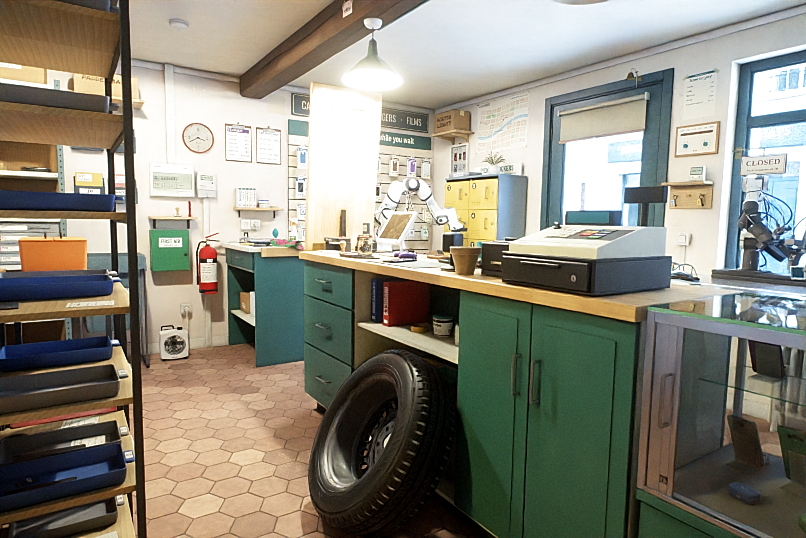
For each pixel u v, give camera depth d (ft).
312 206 9.625
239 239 14.096
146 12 9.950
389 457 5.321
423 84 14.873
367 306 8.210
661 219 11.347
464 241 15.250
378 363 6.567
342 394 6.877
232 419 9.391
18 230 10.996
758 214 6.753
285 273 12.855
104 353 5.152
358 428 6.810
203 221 14.205
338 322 8.484
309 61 11.047
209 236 13.898
